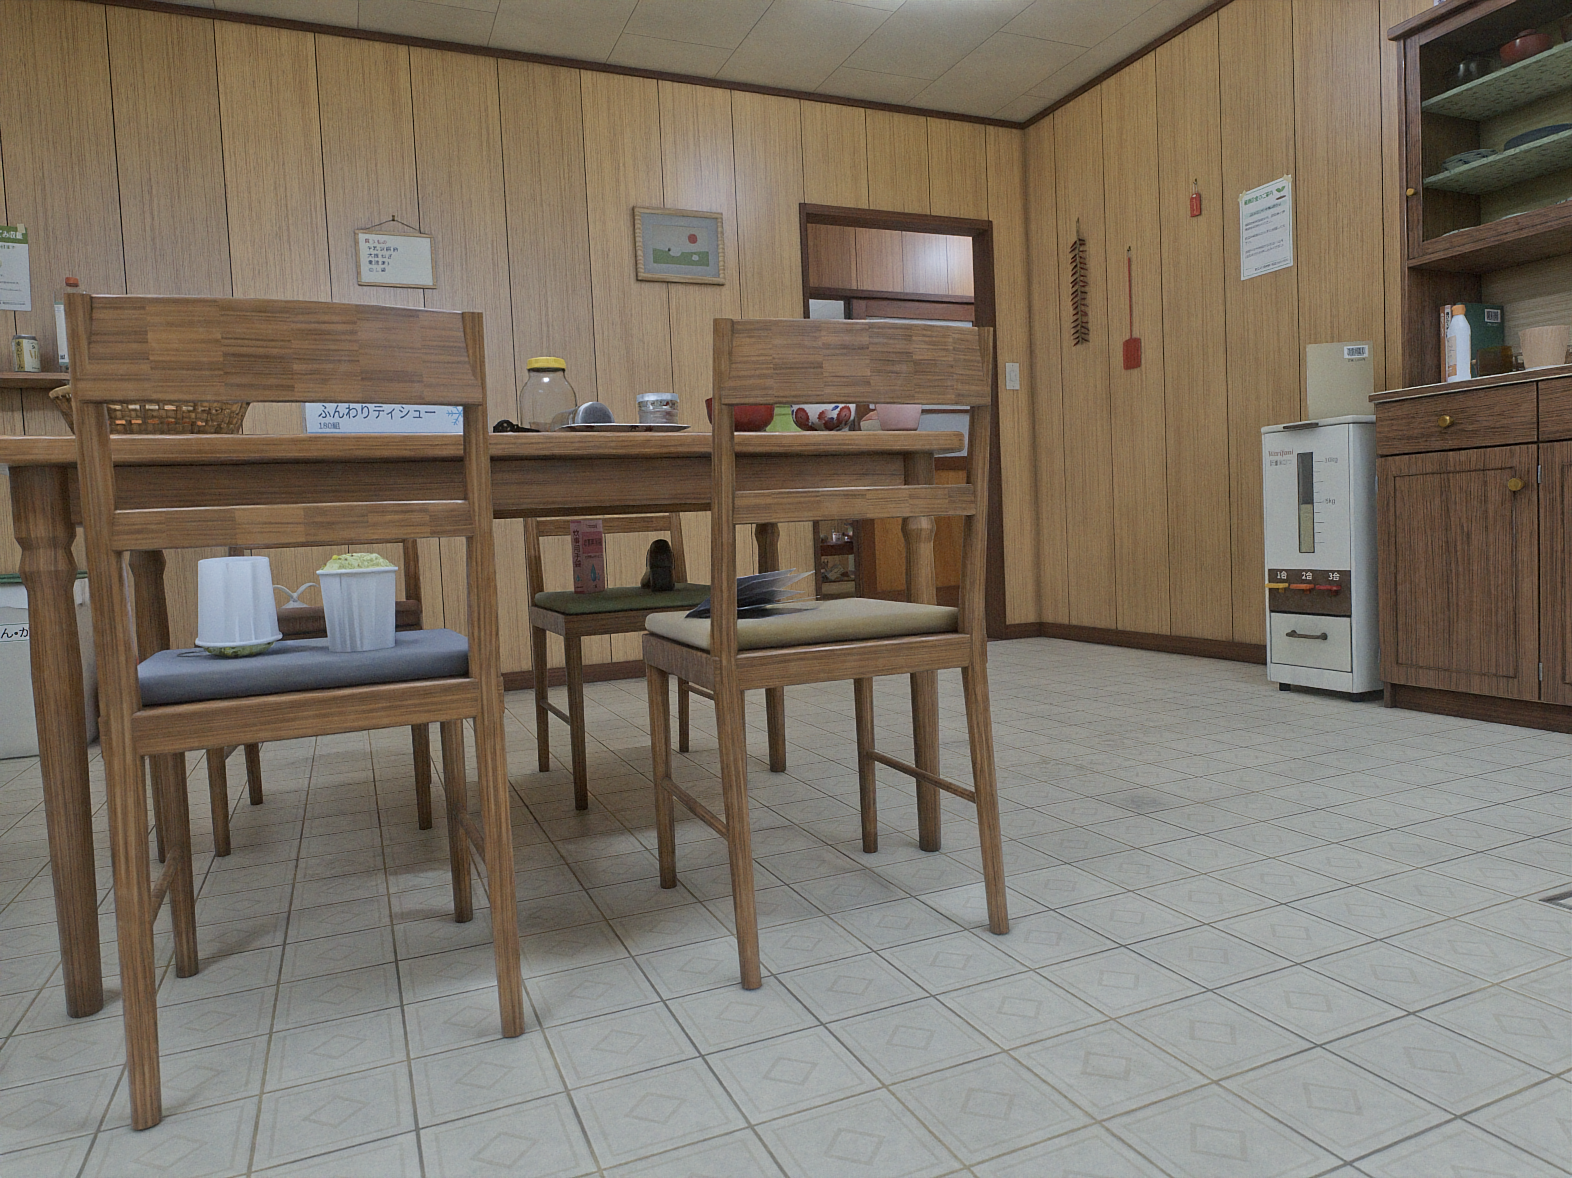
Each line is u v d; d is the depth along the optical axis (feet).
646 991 4.245
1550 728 8.140
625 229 13.407
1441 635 8.778
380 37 12.117
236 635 4.003
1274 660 10.432
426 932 5.000
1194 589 13.248
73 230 10.994
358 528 3.617
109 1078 3.725
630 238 13.437
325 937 4.993
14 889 5.936
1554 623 7.943
